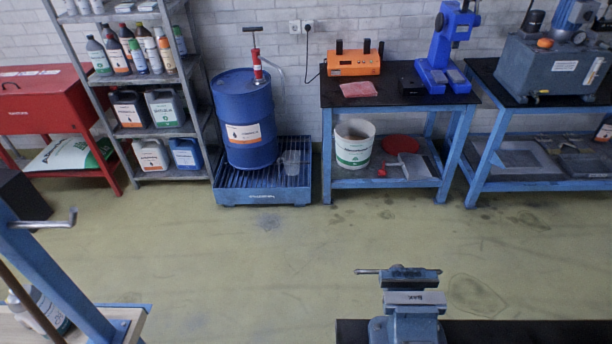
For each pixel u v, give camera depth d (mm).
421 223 2176
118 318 856
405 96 1842
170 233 2226
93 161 2399
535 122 2542
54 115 2056
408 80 1873
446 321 786
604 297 1729
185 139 2408
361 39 2191
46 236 2262
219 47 2261
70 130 2127
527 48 1645
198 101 2538
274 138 2341
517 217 2169
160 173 2521
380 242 2079
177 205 2424
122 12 1779
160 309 1818
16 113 2056
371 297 1807
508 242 2026
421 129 2625
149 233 2235
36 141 2847
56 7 2126
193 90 2383
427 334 679
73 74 2126
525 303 1731
